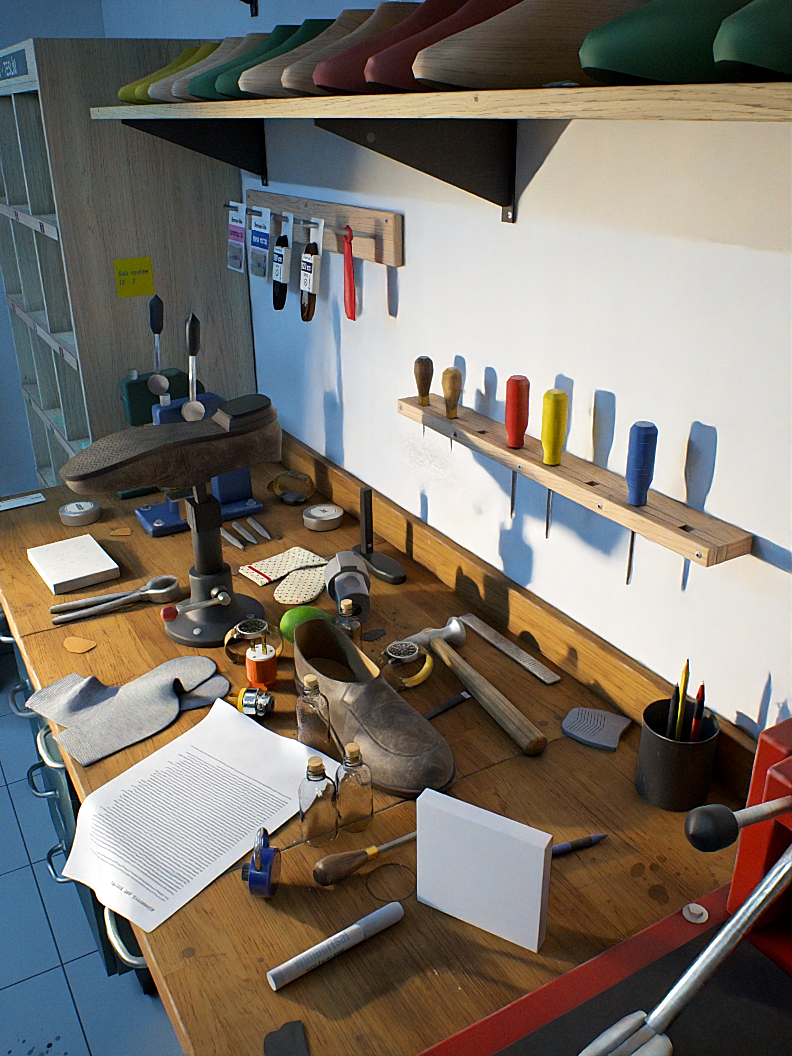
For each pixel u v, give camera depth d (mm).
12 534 1711
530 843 802
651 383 1043
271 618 1417
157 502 1840
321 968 837
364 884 929
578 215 1084
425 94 777
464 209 1277
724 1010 767
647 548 1108
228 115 1150
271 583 1521
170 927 882
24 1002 1830
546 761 1099
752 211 876
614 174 1020
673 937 842
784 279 863
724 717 1057
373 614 1423
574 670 1252
